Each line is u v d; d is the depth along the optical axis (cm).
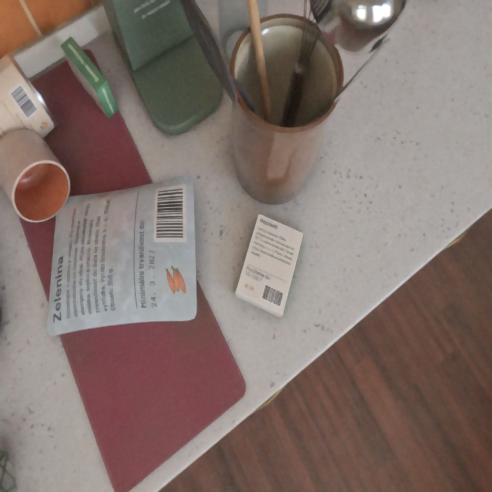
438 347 131.8
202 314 49.3
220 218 53.4
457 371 129.5
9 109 48.4
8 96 48.1
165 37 56.5
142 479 44.1
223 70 26.4
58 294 48.2
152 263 45.7
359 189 54.3
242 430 125.5
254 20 39.8
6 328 49.6
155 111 55.8
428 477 120.8
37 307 50.3
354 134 56.8
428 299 136.5
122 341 48.5
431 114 57.6
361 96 58.6
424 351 131.5
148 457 44.7
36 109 50.2
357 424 125.5
